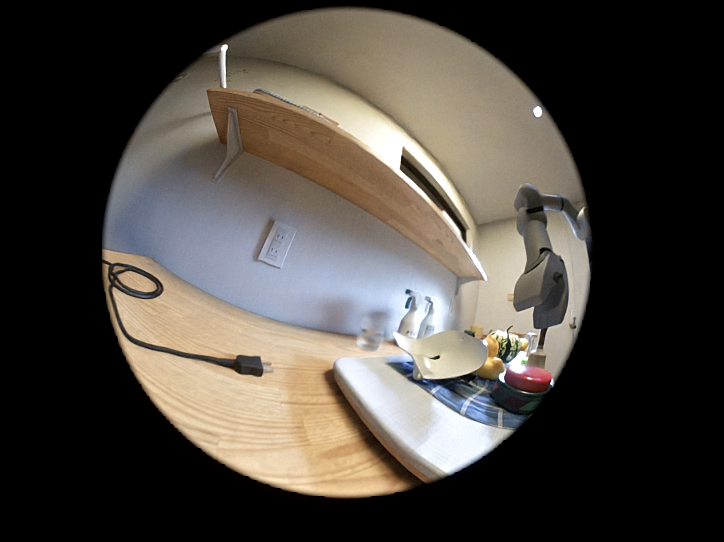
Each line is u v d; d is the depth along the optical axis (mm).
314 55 341
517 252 852
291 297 349
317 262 395
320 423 72
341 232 440
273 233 341
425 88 440
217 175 265
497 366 103
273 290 330
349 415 90
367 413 79
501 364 100
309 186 407
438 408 75
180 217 214
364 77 491
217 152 266
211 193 265
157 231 168
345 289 425
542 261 89
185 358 60
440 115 578
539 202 117
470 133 575
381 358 213
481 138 552
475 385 103
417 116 667
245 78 270
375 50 278
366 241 480
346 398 120
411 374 159
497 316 865
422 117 658
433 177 848
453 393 97
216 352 103
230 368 94
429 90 442
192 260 231
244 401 63
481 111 375
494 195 915
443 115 567
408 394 108
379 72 432
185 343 77
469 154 735
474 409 54
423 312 599
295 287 358
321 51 312
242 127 220
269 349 177
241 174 309
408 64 319
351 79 522
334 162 313
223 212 283
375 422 66
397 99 595
